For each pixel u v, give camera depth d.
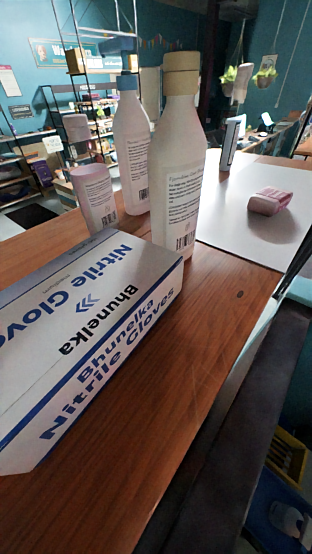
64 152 5.181
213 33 0.519
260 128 4.399
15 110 4.091
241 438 0.477
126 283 0.179
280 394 0.539
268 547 0.713
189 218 0.241
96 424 0.158
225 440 0.476
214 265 0.288
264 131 4.387
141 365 0.190
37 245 0.344
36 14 3.724
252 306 0.233
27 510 0.128
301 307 0.738
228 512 0.397
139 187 0.365
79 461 0.143
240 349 0.197
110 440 0.151
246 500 0.407
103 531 0.120
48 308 0.162
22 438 0.110
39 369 0.127
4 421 0.108
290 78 5.400
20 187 4.547
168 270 0.189
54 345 0.138
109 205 0.320
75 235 0.362
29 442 0.117
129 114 0.290
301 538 0.581
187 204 0.224
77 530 0.121
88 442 0.151
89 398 0.159
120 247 0.218
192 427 0.154
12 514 0.127
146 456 0.144
